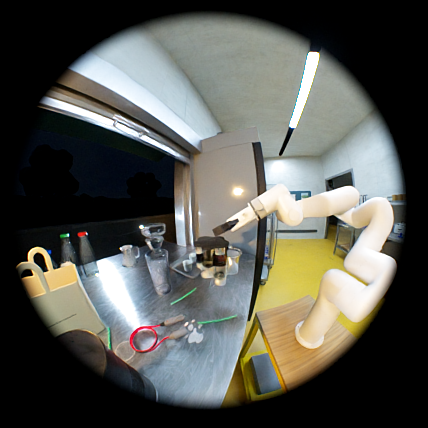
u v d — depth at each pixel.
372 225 0.099
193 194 0.872
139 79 0.333
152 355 0.097
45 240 0.394
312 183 2.665
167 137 0.600
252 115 1.518
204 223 0.851
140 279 0.396
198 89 1.011
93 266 0.390
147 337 0.142
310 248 2.097
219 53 0.461
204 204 0.842
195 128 1.034
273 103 1.119
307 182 2.756
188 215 0.914
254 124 1.775
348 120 0.660
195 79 0.834
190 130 0.666
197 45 0.362
